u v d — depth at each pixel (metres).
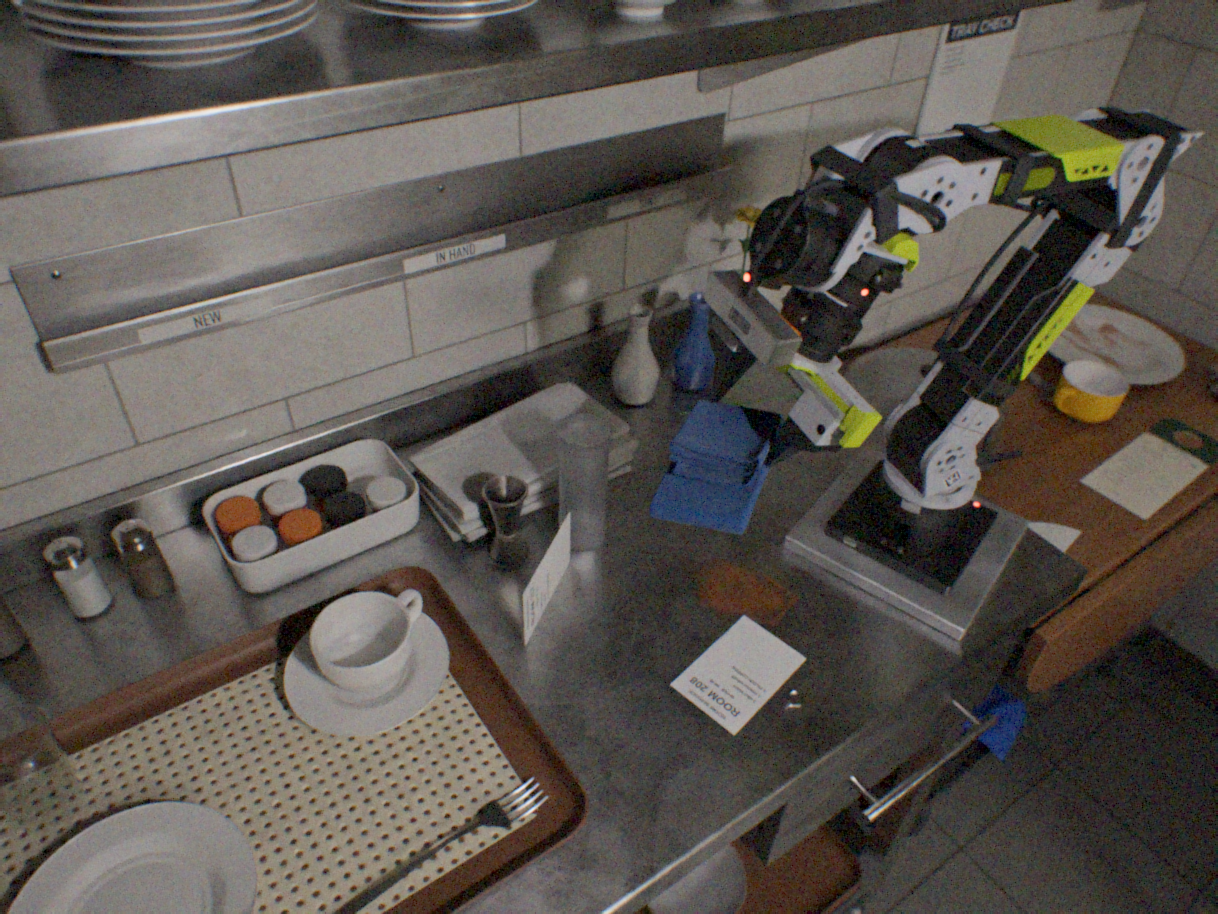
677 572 0.935
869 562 0.936
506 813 0.715
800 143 1.222
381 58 0.563
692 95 1.064
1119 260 0.786
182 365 0.877
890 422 0.892
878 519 0.949
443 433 1.090
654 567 0.939
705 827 0.724
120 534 0.823
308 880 0.674
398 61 0.561
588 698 0.812
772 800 0.754
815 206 0.630
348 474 1.008
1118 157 0.692
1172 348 1.552
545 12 0.664
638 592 0.911
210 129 0.492
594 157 1.023
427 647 0.820
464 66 0.561
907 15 0.768
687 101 1.065
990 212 1.620
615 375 1.131
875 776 0.953
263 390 0.945
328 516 0.912
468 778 0.740
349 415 1.013
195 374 0.890
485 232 0.963
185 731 0.760
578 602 0.898
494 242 0.977
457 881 0.679
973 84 1.368
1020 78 1.442
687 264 1.223
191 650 0.830
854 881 1.383
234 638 0.843
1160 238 1.658
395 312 0.988
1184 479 1.310
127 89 0.500
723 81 1.020
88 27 0.530
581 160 1.014
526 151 0.972
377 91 0.535
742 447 0.758
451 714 0.786
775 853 0.887
